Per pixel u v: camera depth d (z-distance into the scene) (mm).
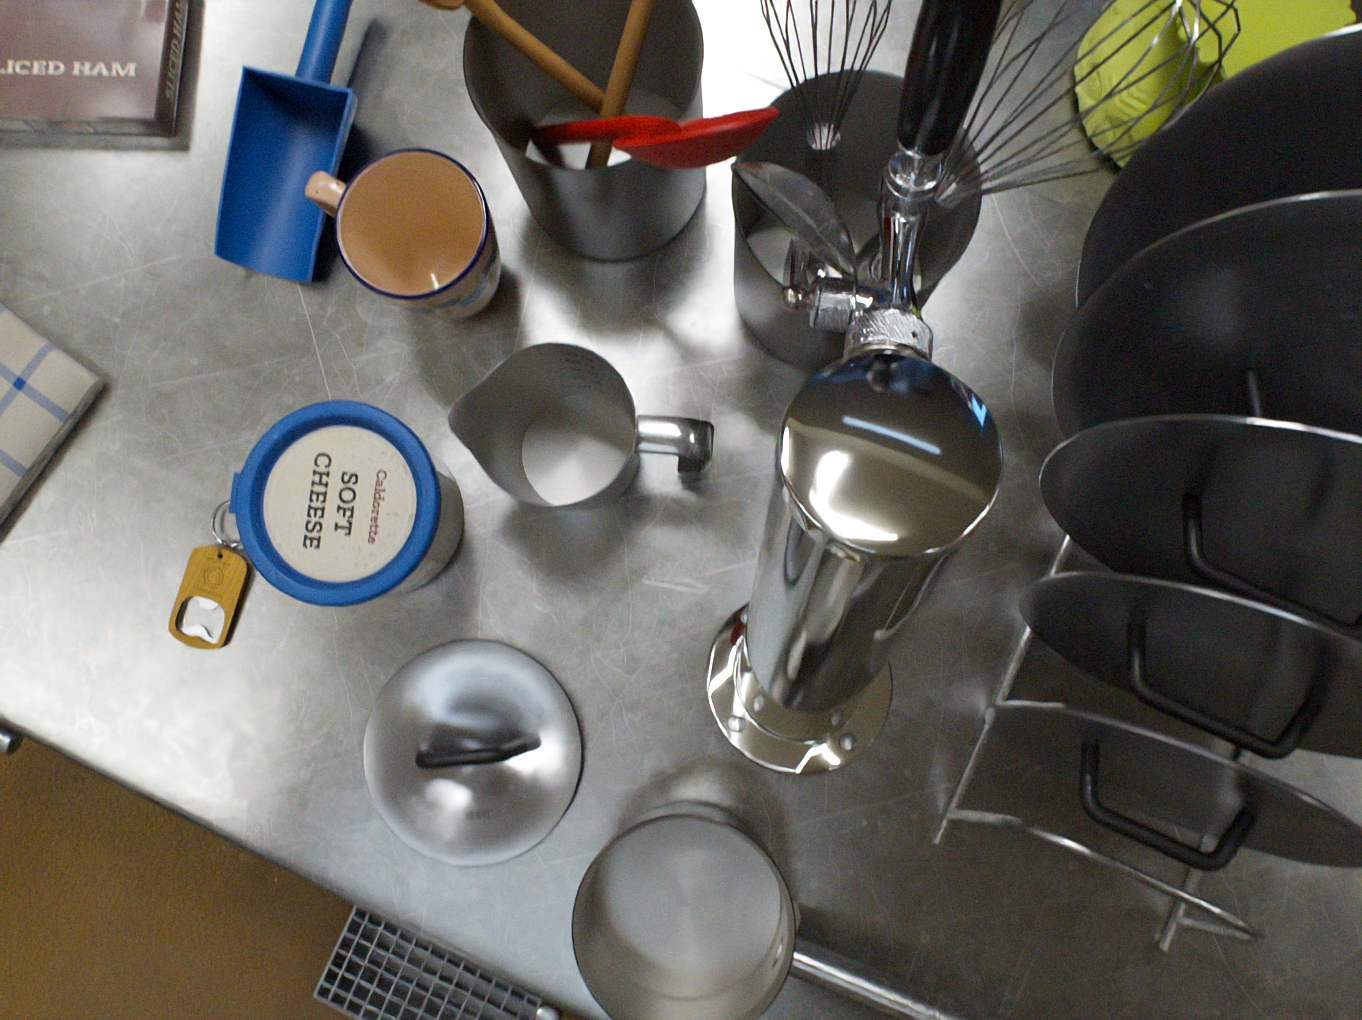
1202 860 569
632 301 726
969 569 697
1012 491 701
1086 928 670
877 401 386
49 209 751
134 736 709
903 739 687
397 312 732
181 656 714
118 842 1598
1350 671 511
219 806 702
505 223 735
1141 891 671
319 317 734
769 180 395
